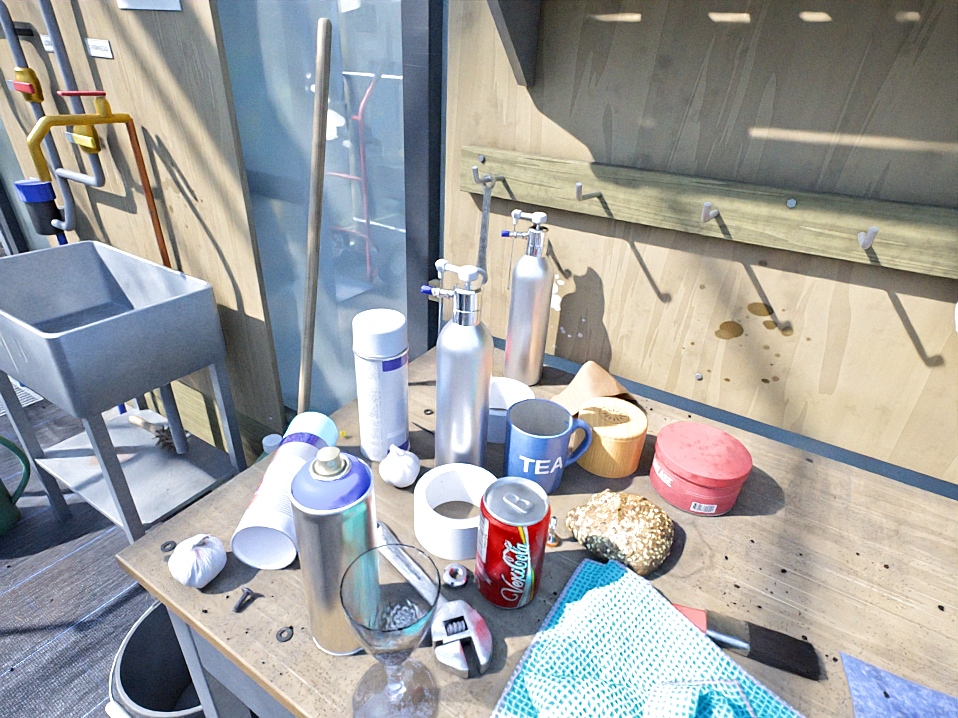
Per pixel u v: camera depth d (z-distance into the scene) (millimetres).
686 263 751
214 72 1105
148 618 1148
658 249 764
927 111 564
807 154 630
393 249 3355
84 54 1320
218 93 1123
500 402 817
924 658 503
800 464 738
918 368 657
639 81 692
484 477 613
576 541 600
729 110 653
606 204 755
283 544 546
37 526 1658
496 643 492
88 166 1529
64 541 1612
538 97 769
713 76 648
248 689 557
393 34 8197
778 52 608
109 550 1589
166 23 1122
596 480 689
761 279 709
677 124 689
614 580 527
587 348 892
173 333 1236
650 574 566
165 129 1270
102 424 1177
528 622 512
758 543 611
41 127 1157
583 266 836
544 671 461
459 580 539
